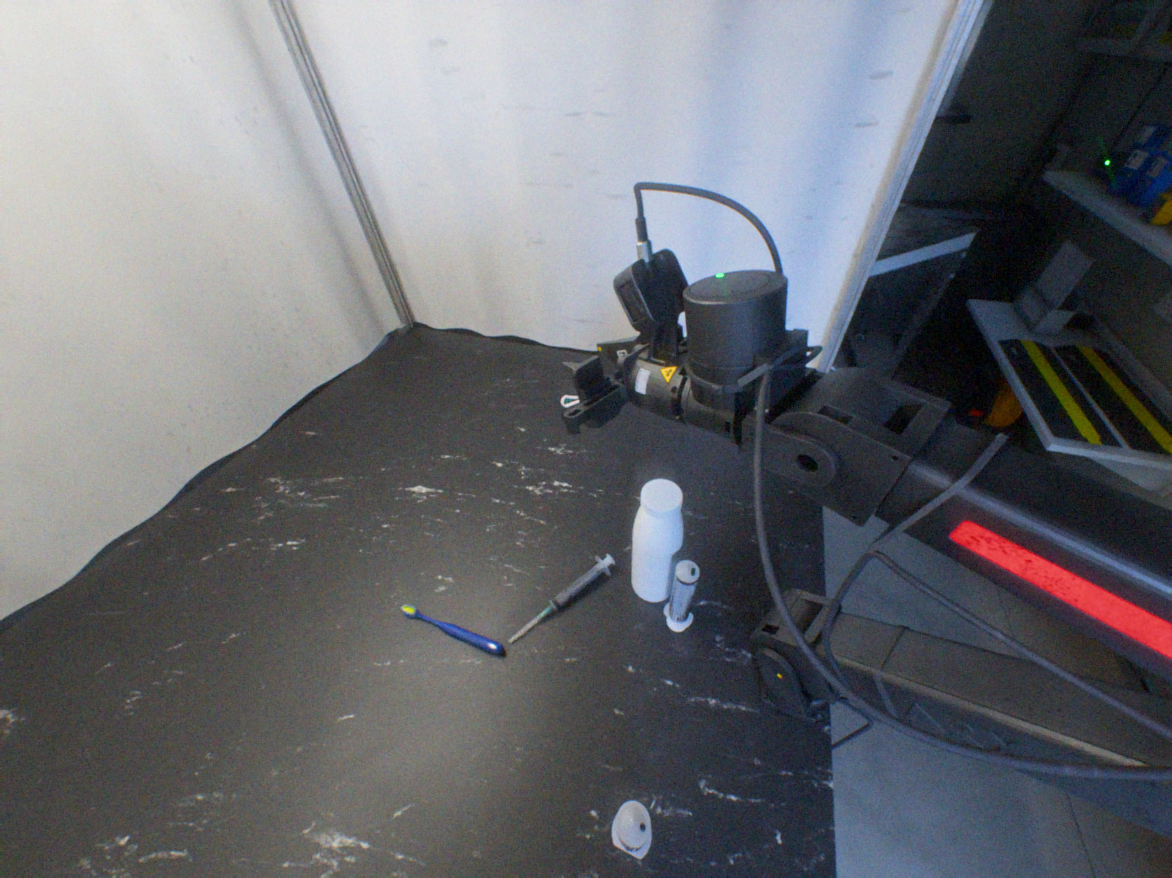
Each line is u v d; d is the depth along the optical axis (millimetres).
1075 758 221
